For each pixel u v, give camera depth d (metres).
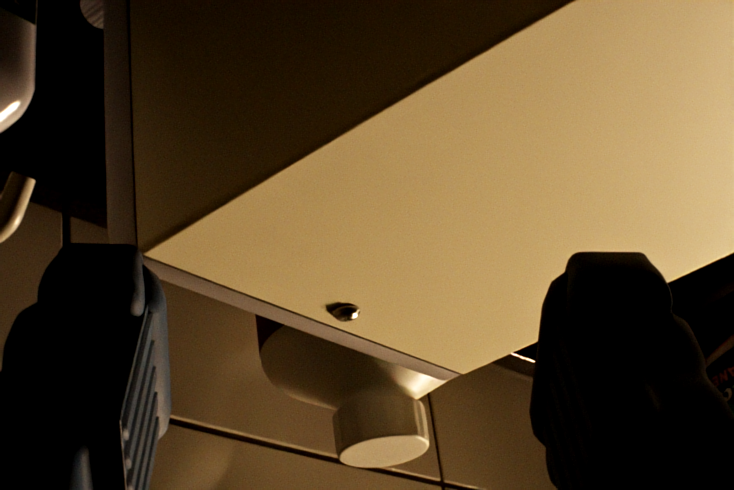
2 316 0.430
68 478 0.161
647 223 0.323
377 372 0.442
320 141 0.273
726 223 0.328
